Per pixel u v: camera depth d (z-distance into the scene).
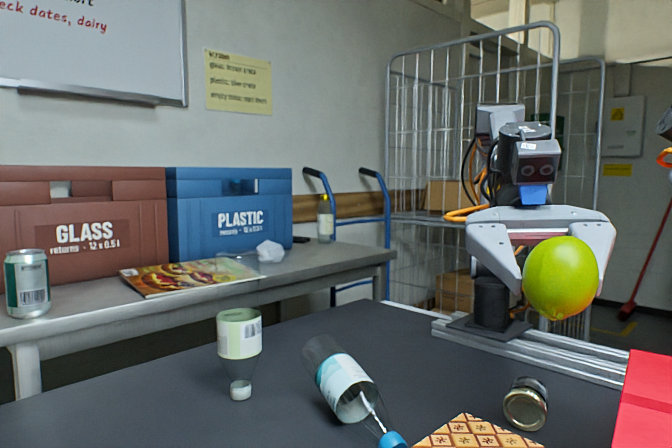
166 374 0.773
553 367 0.786
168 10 1.497
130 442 0.579
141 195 1.142
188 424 0.620
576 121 3.925
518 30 1.749
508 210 0.493
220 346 0.665
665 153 0.481
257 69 1.775
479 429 0.518
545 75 3.875
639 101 3.504
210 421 0.628
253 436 0.592
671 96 3.453
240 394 0.682
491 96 3.387
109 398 0.691
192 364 0.814
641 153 3.566
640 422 0.393
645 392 0.446
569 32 3.908
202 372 0.781
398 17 2.383
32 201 0.972
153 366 0.805
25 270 0.780
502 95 3.516
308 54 1.960
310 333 0.971
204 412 0.651
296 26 1.901
